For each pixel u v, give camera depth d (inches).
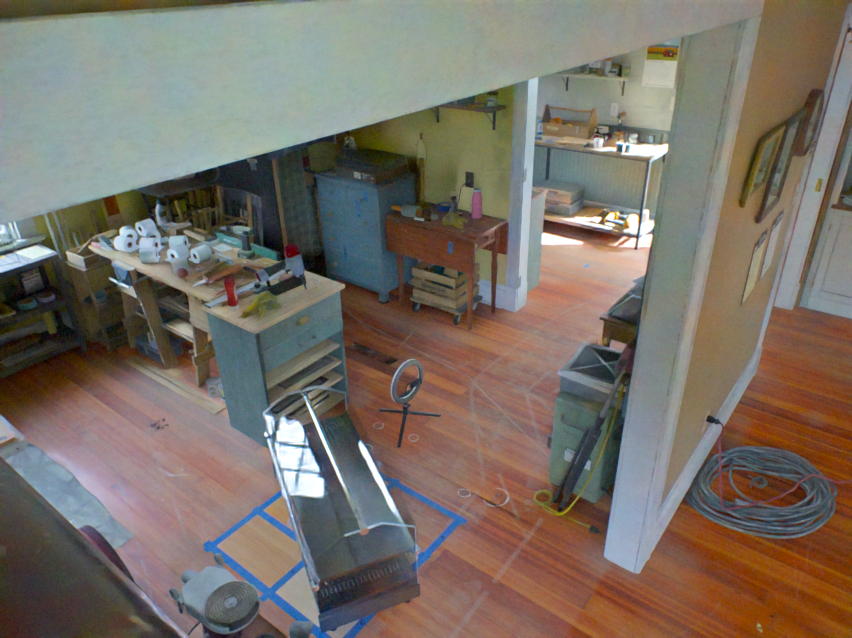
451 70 29.76
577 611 101.49
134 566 111.75
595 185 250.56
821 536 113.38
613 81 230.69
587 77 227.84
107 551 95.78
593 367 116.83
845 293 179.43
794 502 120.56
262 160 186.22
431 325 183.96
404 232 178.80
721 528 115.50
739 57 68.86
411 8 26.52
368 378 160.94
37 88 16.48
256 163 188.47
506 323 183.78
